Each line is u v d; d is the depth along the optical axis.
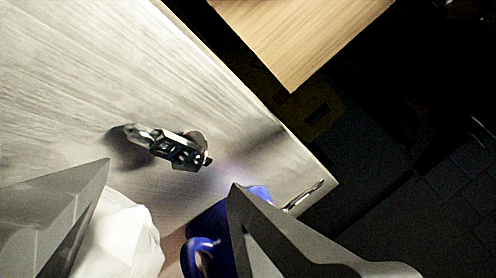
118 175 0.155
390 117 1.301
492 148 1.281
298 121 1.199
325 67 1.605
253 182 0.286
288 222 0.095
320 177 0.443
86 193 0.082
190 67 0.127
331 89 1.166
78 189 0.075
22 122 0.098
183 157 0.151
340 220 1.459
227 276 0.245
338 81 1.562
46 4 0.076
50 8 0.077
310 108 1.187
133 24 0.096
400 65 0.923
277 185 0.342
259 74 1.235
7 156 0.105
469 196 1.273
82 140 0.122
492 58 0.828
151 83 0.121
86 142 0.124
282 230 0.088
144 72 0.114
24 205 0.059
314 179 0.429
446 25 0.898
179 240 0.296
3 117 0.092
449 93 0.852
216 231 0.265
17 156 0.107
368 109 1.475
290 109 1.206
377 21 1.623
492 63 0.820
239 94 0.163
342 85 1.549
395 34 0.950
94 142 0.127
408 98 0.907
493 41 0.837
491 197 1.239
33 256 0.051
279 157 0.274
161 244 0.276
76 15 0.083
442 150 1.349
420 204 1.347
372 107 1.471
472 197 1.267
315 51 0.535
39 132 0.106
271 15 0.402
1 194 0.060
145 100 0.126
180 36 0.111
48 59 0.088
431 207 1.327
